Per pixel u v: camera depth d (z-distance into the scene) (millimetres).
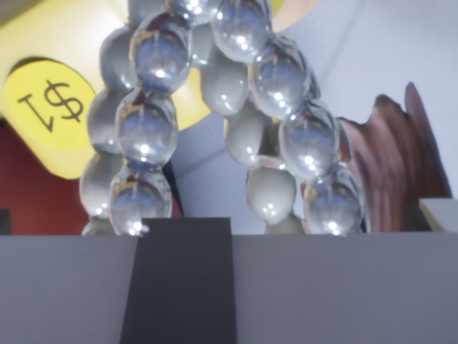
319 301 60
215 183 321
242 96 147
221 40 122
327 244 68
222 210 329
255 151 148
